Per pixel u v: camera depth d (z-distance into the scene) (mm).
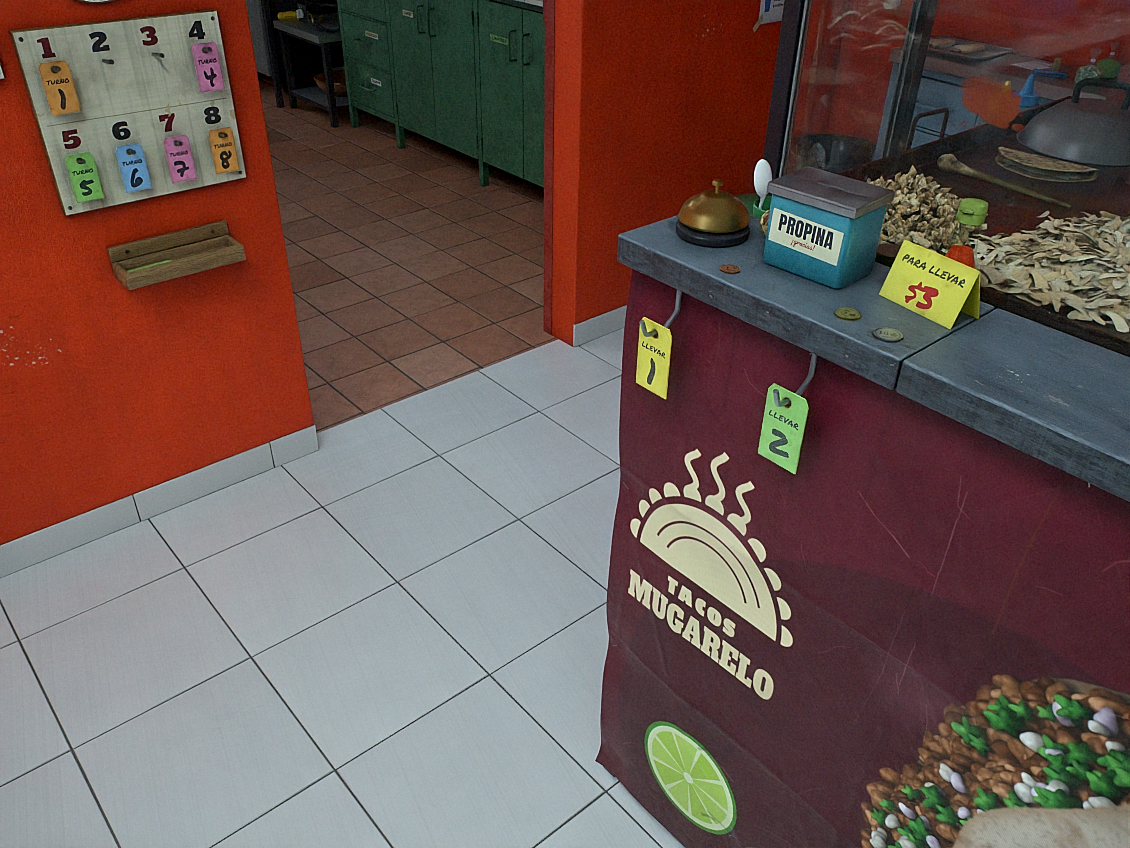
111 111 1762
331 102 4832
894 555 955
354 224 3789
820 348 910
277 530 2189
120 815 1568
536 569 2096
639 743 1498
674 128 2825
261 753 1676
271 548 2136
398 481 2357
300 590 2025
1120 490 731
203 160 1916
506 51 3726
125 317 1968
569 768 1663
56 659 1848
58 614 1950
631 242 1066
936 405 832
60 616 1946
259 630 1925
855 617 1027
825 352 907
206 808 1582
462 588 2040
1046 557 824
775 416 963
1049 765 899
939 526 898
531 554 2138
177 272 1912
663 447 1187
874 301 943
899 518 933
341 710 1759
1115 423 761
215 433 2235
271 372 2264
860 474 951
